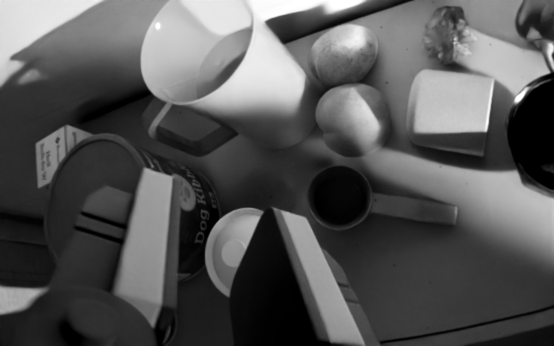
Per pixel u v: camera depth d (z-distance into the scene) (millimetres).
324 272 66
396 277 474
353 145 466
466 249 449
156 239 56
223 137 533
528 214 429
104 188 71
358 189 509
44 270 1331
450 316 440
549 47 414
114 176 476
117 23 523
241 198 575
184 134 635
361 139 461
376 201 468
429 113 422
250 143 587
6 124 719
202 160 612
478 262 441
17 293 1208
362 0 549
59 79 618
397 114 514
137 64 619
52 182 516
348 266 499
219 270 489
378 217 497
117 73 632
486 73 478
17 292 1210
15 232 1258
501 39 478
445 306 445
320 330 52
